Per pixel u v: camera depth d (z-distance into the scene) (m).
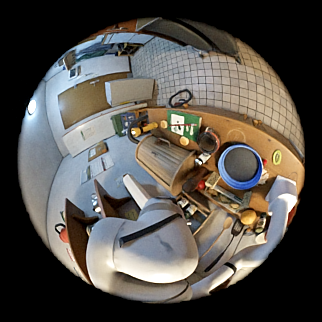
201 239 0.302
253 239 0.154
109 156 1.023
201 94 0.883
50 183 0.601
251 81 0.294
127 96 1.245
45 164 0.576
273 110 0.251
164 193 0.571
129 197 0.535
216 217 0.380
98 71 1.006
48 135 0.743
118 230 0.060
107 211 0.320
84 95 1.145
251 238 0.170
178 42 0.383
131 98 1.326
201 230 0.343
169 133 0.492
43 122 0.486
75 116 1.238
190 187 0.333
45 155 0.610
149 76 1.289
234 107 0.657
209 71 0.591
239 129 0.204
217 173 0.352
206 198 0.494
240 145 0.201
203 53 0.429
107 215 0.289
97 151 1.190
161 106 1.420
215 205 0.441
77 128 1.094
